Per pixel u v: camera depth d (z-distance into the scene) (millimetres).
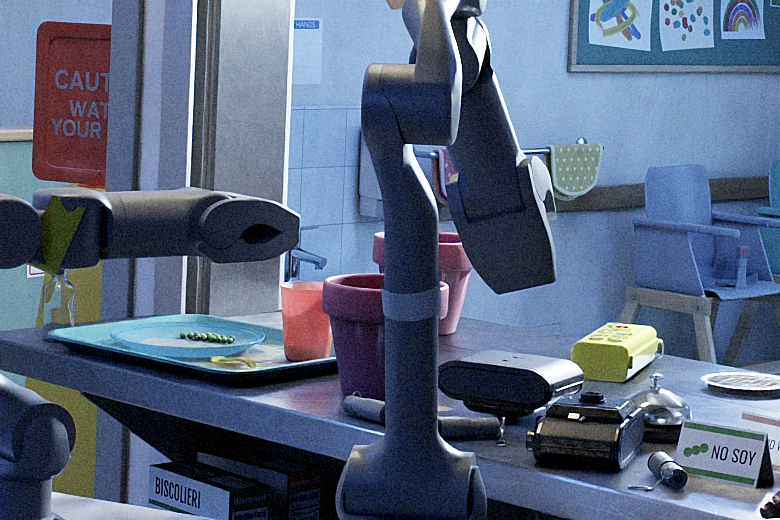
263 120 2941
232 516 2530
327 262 5517
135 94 2985
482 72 1970
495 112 1954
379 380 2371
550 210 2062
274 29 2948
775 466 2095
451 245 2804
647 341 2642
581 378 2315
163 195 2075
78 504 2140
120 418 2671
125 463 3005
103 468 3025
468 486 1805
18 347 2637
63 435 1970
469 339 2813
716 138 6751
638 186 6445
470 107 1940
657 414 2214
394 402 1791
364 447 1833
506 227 1982
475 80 1925
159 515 2111
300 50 5418
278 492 2638
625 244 6438
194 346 2630
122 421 2673
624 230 6431
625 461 2094
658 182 6283
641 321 6515
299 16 5411
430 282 1759
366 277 2477
